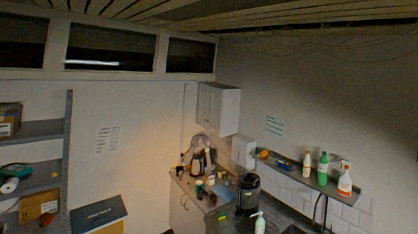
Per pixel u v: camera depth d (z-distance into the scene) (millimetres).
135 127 1925
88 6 1244
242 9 1062
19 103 1246
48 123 1301
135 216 1885
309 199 1652
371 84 1467
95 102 1648
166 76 2188
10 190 983
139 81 1933
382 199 1313
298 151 1787
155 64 2108
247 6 996
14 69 1239
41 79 1349
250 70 2295
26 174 1155
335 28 1378
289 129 1875
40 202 1192
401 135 1299
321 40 1769
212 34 2365
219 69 2690
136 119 1935
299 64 1886
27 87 1283
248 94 2275
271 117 2024
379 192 1332
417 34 1280
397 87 1354
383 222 1285
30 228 1095
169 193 2196
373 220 1327
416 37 1312
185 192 1881
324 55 1735
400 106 1327
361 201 1390
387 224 1268
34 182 1107
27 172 1152
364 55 1523
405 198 1227
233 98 2264
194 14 1274
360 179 1425
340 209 1477
